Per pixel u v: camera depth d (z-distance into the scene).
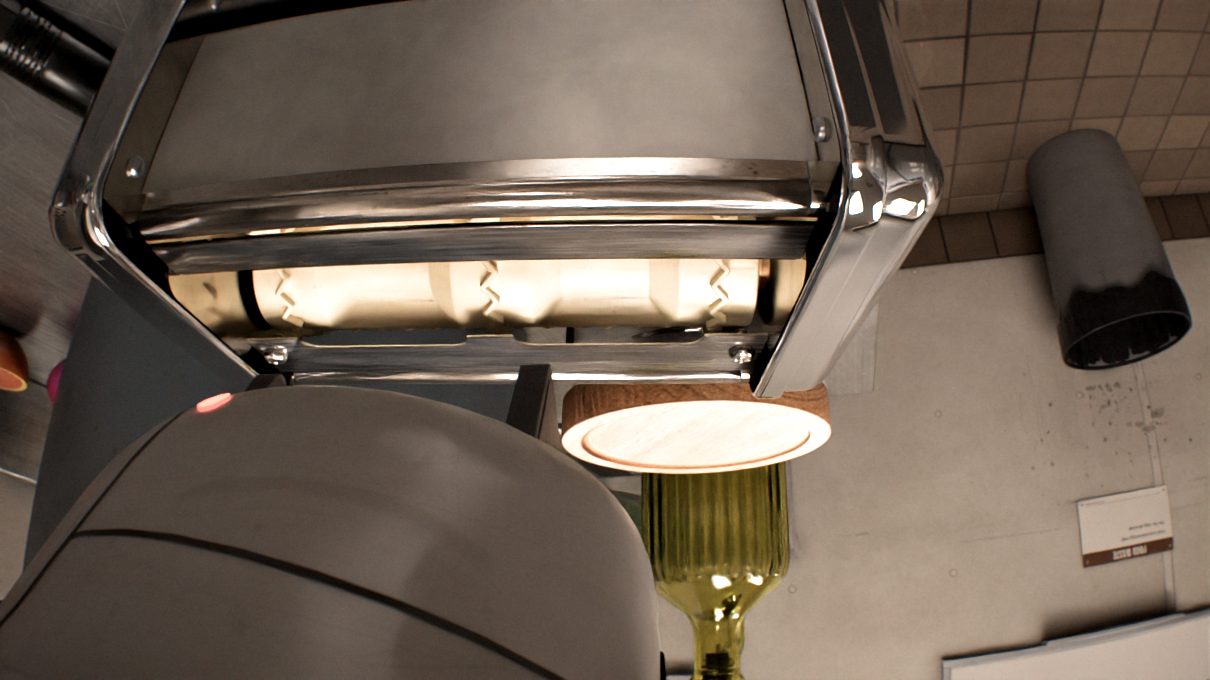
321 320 0.217
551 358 0.221
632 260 0.210
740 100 0.151
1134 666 1.303
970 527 1.601
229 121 0.156
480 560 0.056
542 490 0.067
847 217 0.132
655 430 0.331
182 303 0.172
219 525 0.052
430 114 0.152
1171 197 1.654
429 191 0.143
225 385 0.289
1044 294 1.725
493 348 0.214
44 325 0.444
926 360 1.785
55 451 0.290
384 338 0.332
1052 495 1.549
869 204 0.130
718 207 0.143
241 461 0.059
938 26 1.249
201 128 0.156
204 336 0.186
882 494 1.707
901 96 0.134
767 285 0.205
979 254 1.820
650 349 0.214
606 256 0.164
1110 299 1.313
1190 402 1.473
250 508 0.054
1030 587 1.493
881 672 1.550
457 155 0.148
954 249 1.850
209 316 0.187
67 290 0.392
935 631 1.541
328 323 0.219
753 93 0.152
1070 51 1.239
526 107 0.152
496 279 0.206
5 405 0.526
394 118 0.152
